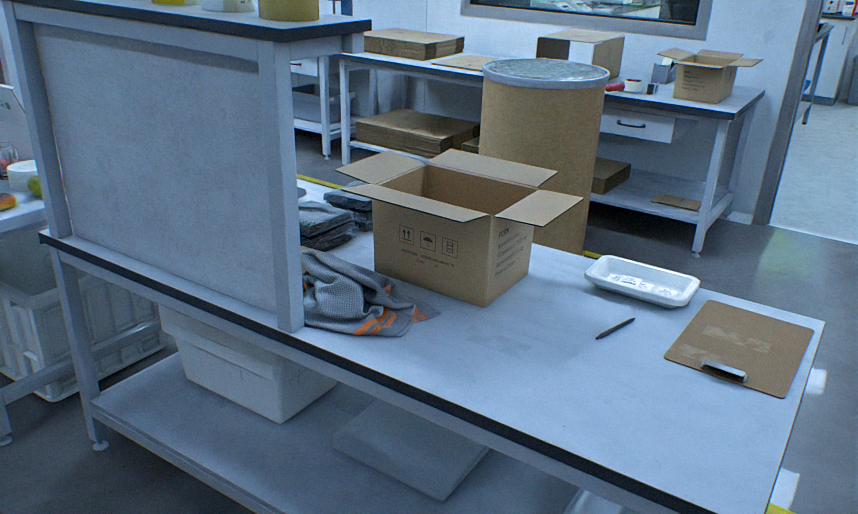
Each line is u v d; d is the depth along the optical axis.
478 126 4.671
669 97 3.539
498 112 3.173
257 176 1.411
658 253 3.663
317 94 5.317
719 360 1.423
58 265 1.890
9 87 2.205
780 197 4.540
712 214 3.723
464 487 1.801
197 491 2.016
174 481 2.049
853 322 3.066
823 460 2.236
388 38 4.353
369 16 5.069
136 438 1.987
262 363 1.869
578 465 1.158
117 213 1.726
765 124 3.900
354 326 1.468
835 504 2.061
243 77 1.339
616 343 1.474
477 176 1.741
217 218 1.525
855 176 5.016
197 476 1.872
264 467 1.842
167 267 1.689
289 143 1.309
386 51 4.388
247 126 1.378
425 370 1.355
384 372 1.344
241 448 1.905
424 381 1.322
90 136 1.678
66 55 1.621
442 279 1.626
